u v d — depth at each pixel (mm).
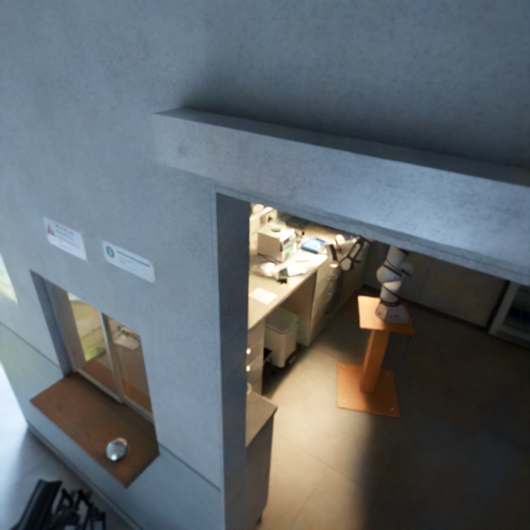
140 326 1141
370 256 3922
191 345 1024
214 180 739
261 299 2445
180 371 1114
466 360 3312
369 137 540
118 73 769
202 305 923
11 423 2636
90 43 780
